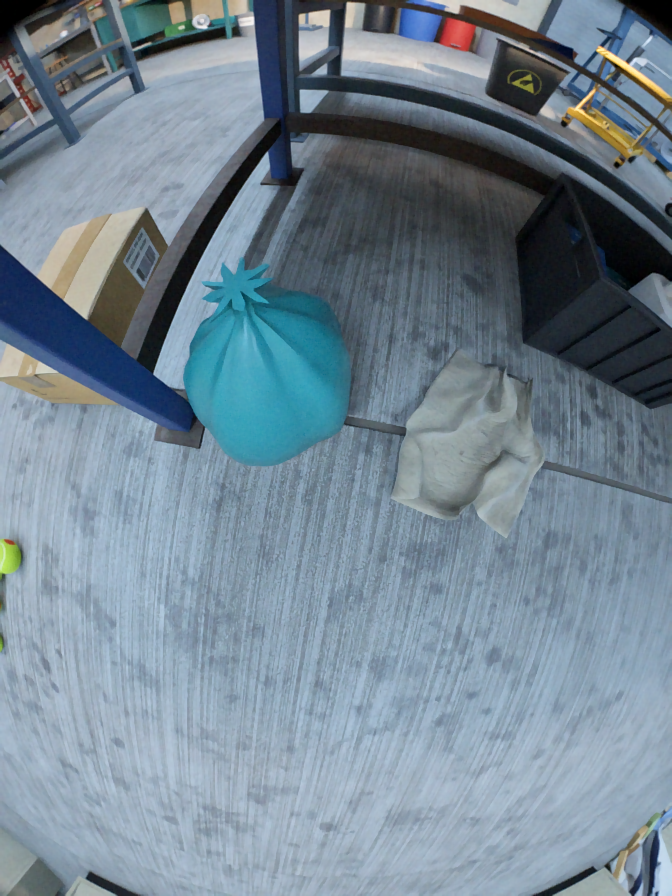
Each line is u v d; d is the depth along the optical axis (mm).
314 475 434
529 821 373
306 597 417
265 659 403
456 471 445
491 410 451
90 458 416
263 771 377
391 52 722
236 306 182
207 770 369
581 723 412
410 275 478
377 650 414
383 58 684
